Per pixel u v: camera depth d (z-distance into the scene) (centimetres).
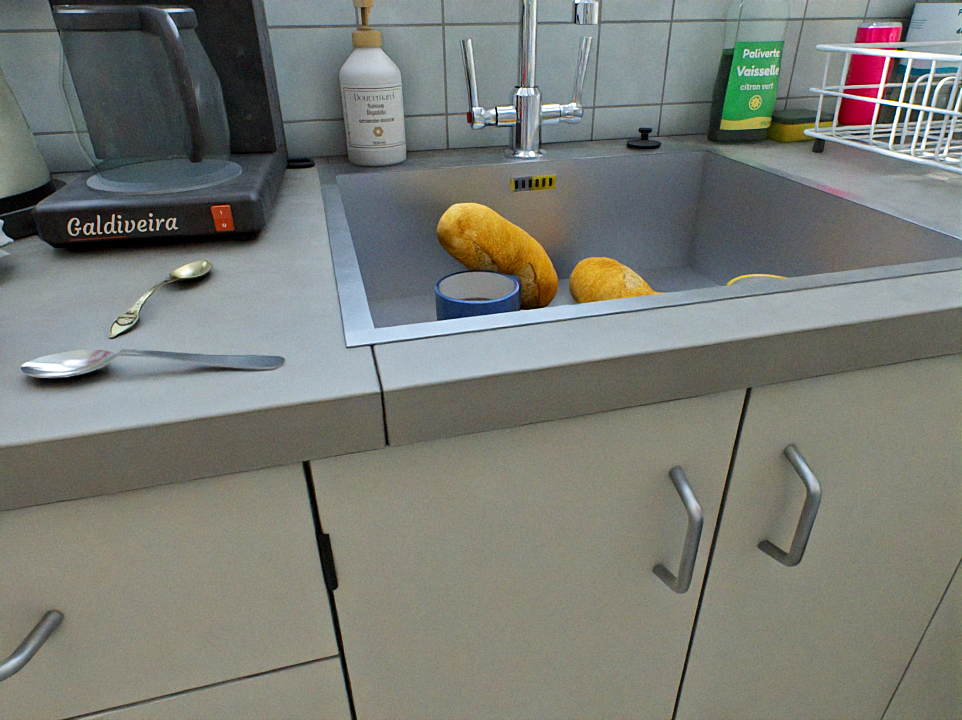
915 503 53.8
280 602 40.1
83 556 34.7
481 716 51.8
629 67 87.0
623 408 37.5
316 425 32.3
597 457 41.4
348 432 33.0
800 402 44.0
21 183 54.3
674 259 90.6
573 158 79.7
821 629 59.7
